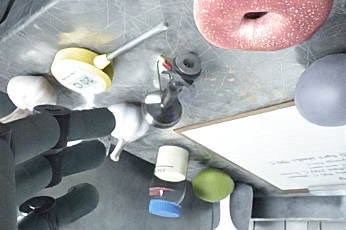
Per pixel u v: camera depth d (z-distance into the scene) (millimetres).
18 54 369
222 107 406
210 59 324
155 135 518
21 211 135
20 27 328
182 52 321
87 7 286
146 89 395
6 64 393
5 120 376
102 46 332
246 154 521
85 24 306
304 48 290
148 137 530
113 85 399
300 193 674
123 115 402
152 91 397
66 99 452
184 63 320
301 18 223
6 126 103
